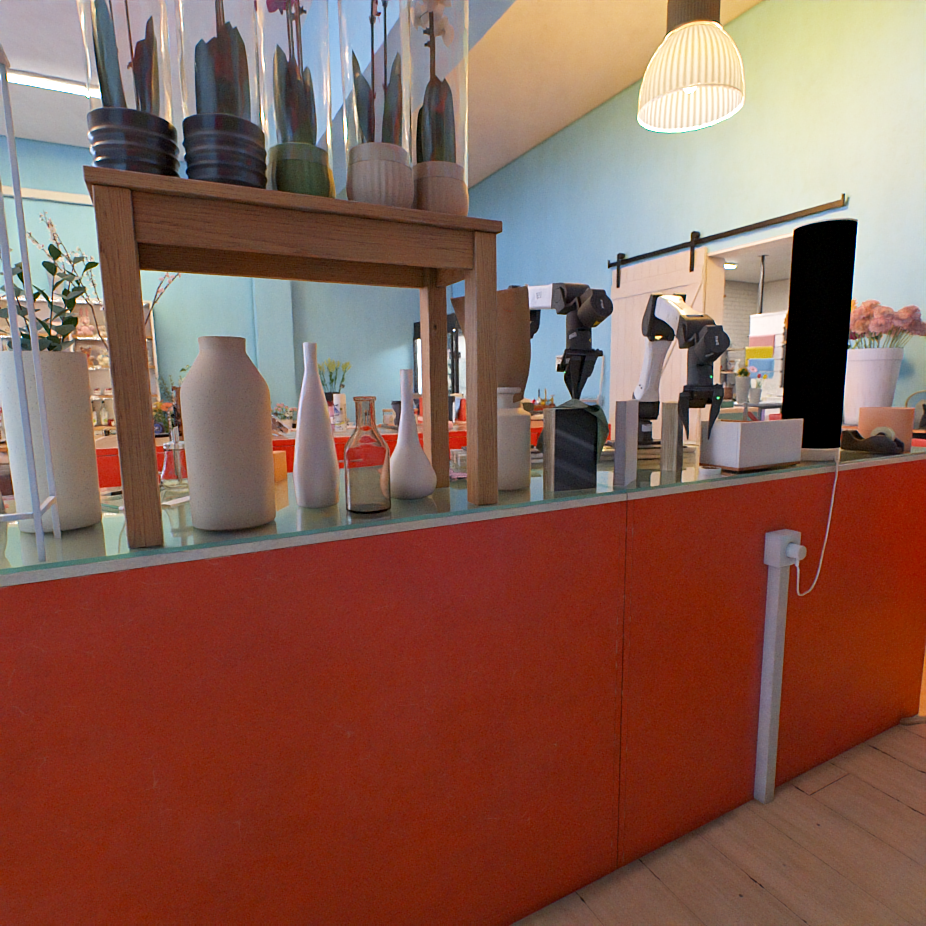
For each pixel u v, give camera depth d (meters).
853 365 3.058
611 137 5.271
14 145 0.821
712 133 4.345
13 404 0.903
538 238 6.368
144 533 0.840
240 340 0.939
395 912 1.097
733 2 3.937
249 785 0.937
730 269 9.774
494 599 1.116
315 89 3.960
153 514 0.842
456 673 1.096
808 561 1.580
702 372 1.305
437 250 1.004
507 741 1.172
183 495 1.291
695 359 1.321
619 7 3.972
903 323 2.837
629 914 1.257
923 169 3.194
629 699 1.321
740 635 1.481
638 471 1.537
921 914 1.247
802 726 1.664
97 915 0.855
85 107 5.270
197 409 0.899
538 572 1.157
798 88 3.758
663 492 1.292
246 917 0.962
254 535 0.935
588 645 1.243
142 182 0.780
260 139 0.911
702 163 4.442
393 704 1.041
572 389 1.296
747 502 1.431
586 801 1.297
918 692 1.968
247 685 0.917
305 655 0.955
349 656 0.991
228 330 6.995
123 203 0.780
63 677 0.799
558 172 5.976
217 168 0.872
